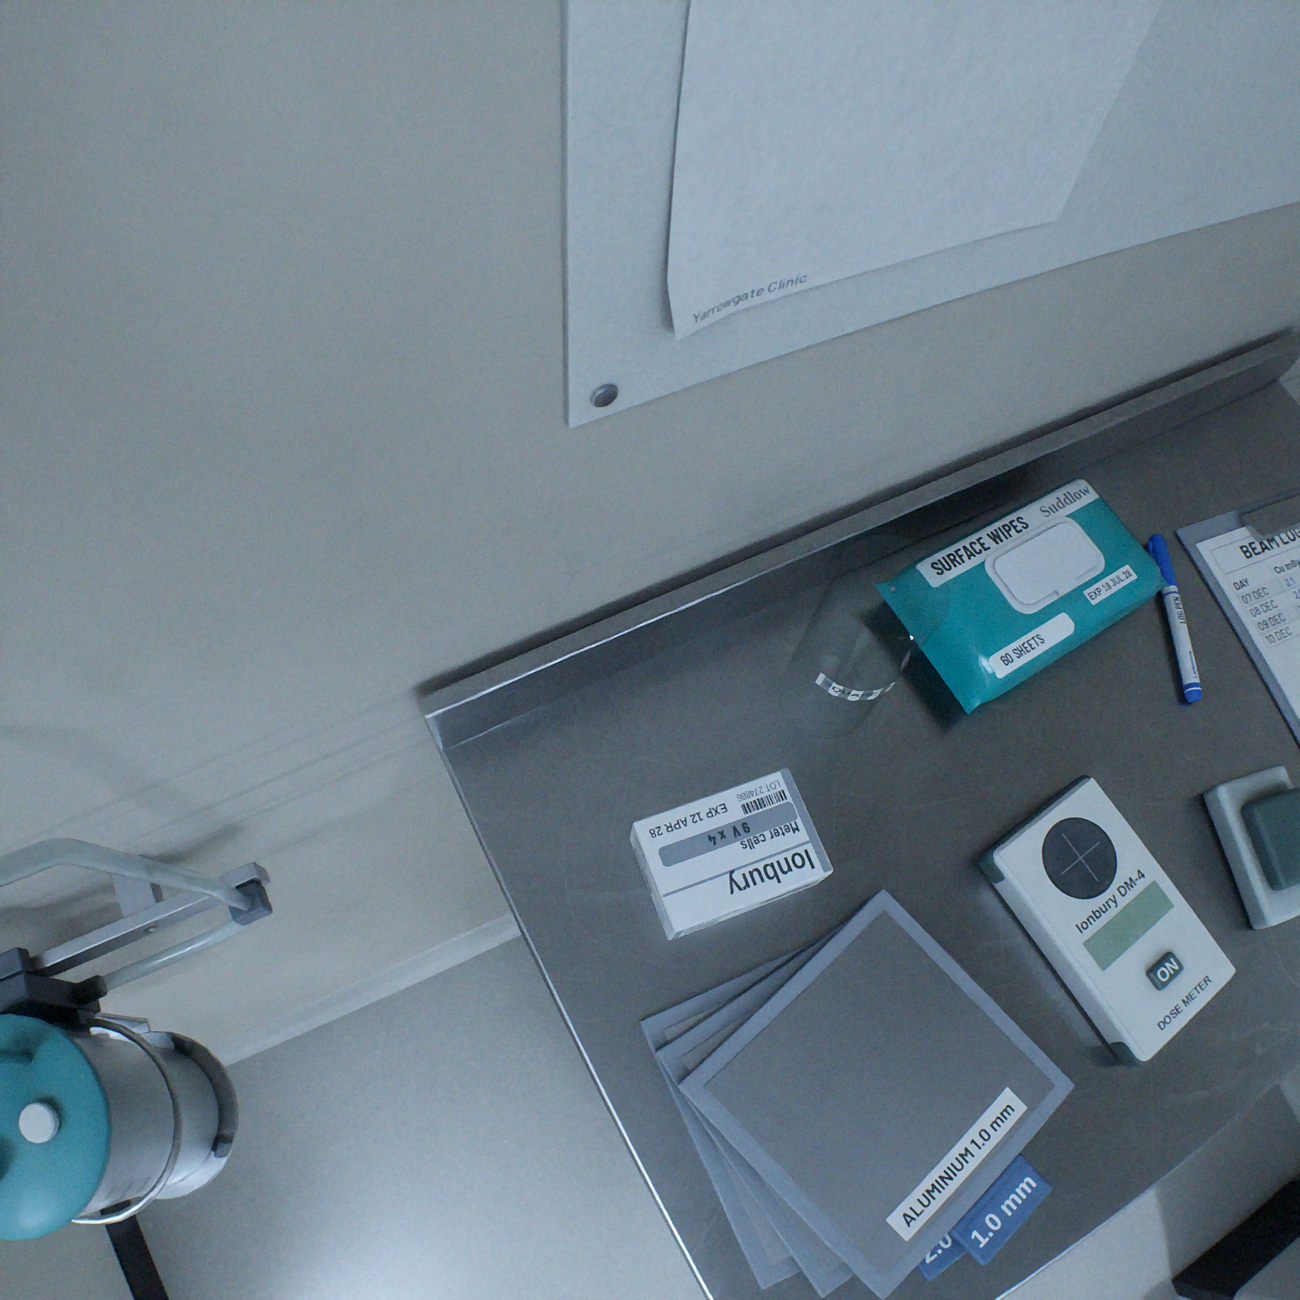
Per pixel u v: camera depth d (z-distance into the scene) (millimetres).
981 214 368
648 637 562
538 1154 1245
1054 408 618
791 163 296
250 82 196
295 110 208
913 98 291
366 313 279
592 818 552
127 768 446
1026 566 584
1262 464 706
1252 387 726
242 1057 1271
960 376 509
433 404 331
